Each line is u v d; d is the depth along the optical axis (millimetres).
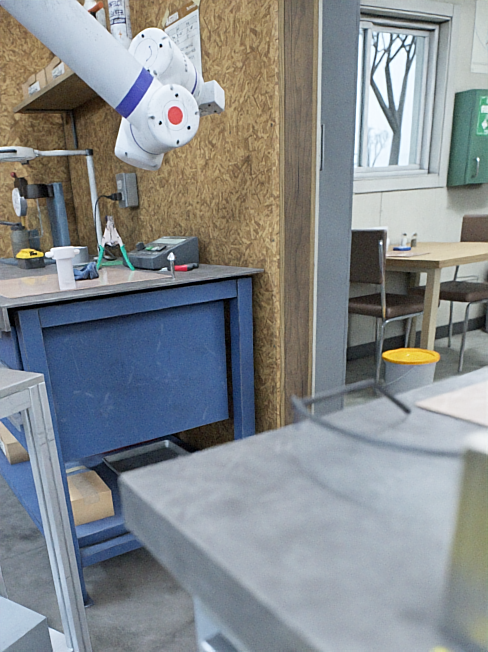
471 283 3723
